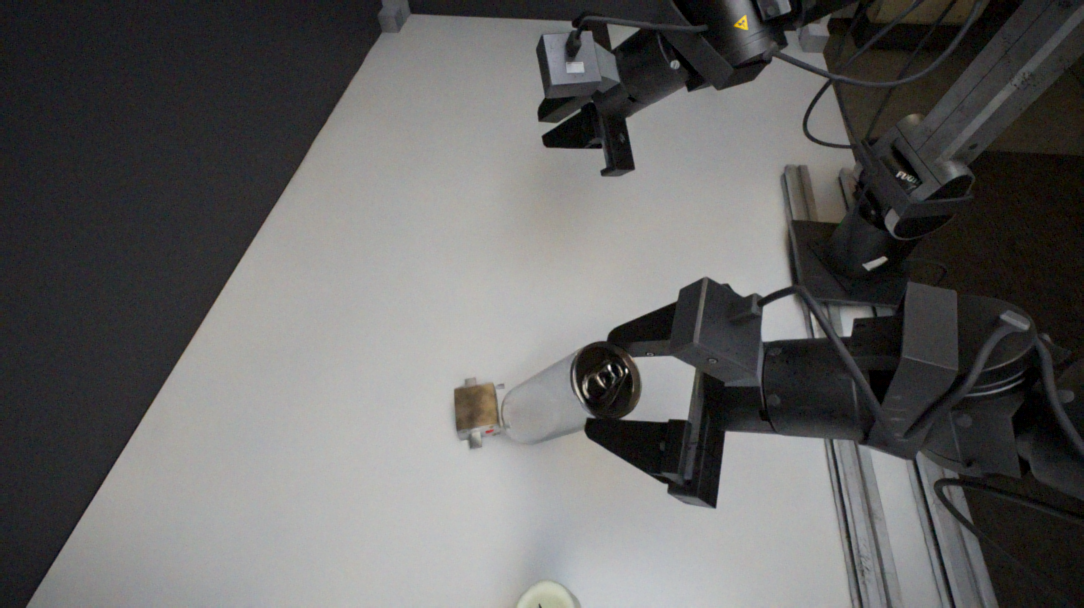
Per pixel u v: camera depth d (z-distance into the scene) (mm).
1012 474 234
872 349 258
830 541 496
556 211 759
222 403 595
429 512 521
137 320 570
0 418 447
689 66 398
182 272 624
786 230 727
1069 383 207
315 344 638
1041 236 1625
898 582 450
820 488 525
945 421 243
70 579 494
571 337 635
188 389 607
